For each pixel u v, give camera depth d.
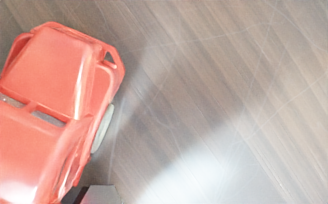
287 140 0.100
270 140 0.101
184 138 0.102
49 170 0.073
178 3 0.098
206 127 0.101
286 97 0.099
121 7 0.099
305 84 0.099
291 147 0.101
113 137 0.102
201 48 0.099
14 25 0.101
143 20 0.099
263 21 0.098
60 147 0.073
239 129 0.101
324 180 0.101
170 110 0.101
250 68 0.099
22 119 0.073
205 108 0.101
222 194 0.103
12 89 0.078
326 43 0.097
